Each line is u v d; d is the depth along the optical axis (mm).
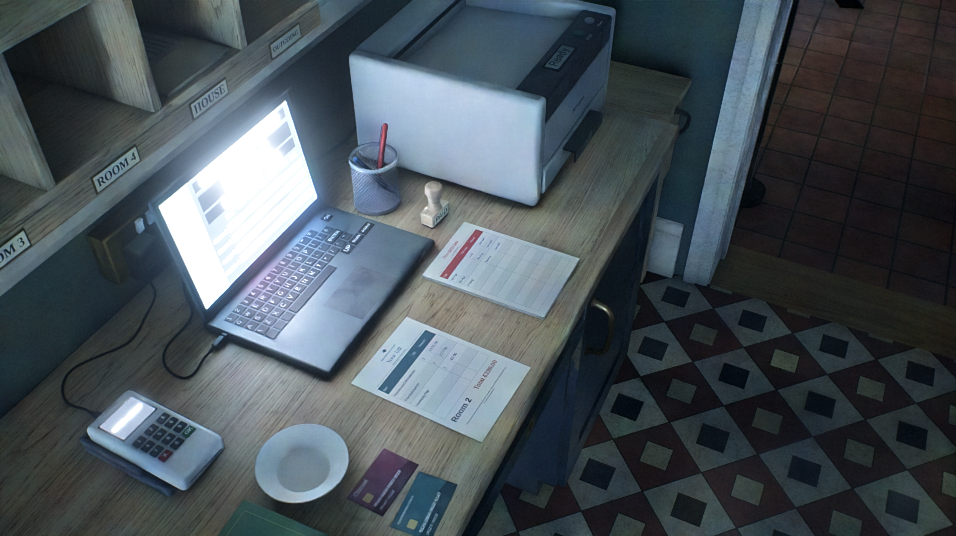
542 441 1806
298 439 1140
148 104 929
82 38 909
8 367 1172
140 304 1342
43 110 938
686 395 2179
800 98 3205
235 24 1013
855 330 2344
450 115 1455
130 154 916
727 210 2292
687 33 2036
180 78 978
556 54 1481
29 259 1124
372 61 1461
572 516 1927
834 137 3019
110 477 1113
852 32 3580
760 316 2382
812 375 2228
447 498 1091
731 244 2602
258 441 1155
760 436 2087
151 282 1311
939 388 2197
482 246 1435
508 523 1914
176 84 969
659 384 2204
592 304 1533
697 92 2119
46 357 1229
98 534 1054
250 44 1048
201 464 1082
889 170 2878
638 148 1653
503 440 1157
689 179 2285
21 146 802
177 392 1215
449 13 1654
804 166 2893
